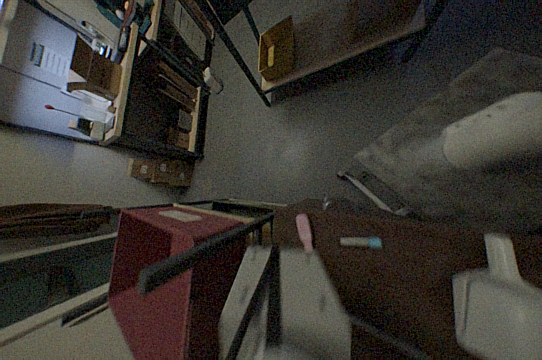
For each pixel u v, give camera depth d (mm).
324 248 299
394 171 386
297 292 114
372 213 427
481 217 301
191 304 279
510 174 288
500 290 181
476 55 676
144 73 1449
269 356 75
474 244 197
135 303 531
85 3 1242
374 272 251
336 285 279
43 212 1018
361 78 932
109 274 922
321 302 103
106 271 951
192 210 676
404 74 814
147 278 176
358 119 914
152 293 579
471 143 286
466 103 331
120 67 1096
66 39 1149
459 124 328
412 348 217
